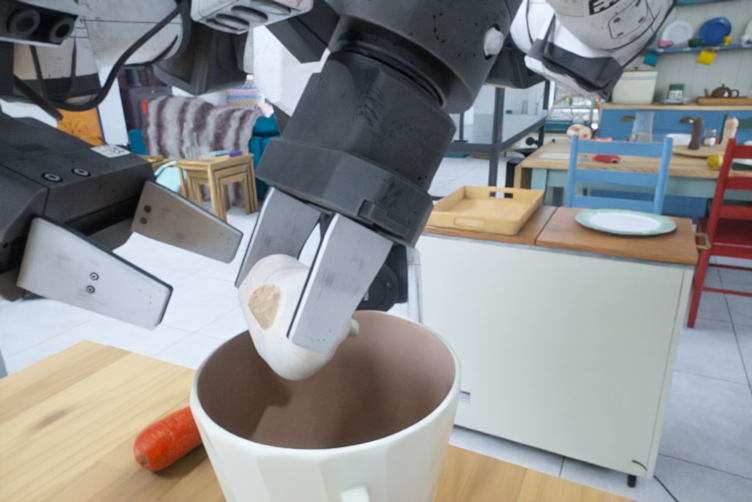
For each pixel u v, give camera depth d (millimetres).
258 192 5015
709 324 2682
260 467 224
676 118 4065
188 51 716
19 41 260
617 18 389
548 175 2827
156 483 471
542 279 1539
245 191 4676
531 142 4356
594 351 1542
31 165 235
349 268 237
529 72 738
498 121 2555
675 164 2612
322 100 263
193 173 4413
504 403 1730
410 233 229
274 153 280
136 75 7830
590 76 461
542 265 1526
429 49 231
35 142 265
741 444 1861
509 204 1851
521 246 1535
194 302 3018
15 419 562
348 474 224
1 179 217
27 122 282
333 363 352
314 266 232
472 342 1709
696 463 1774
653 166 2575
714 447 1845
